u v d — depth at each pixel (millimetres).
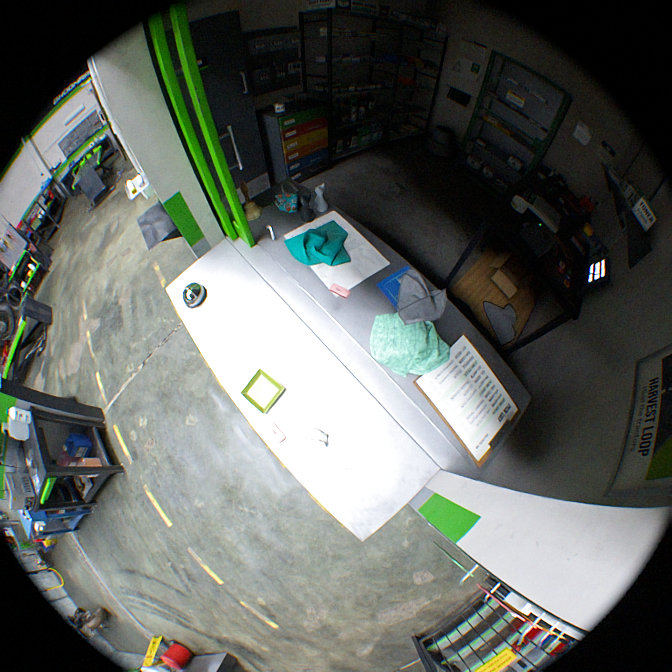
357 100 1896
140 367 1631
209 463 1441
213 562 1202
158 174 414
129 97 163
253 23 477
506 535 209
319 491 561
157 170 402
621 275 500
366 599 1135
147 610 859
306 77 1325
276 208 827
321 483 568
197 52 482
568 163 1232
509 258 1639
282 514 1356
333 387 639
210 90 873
